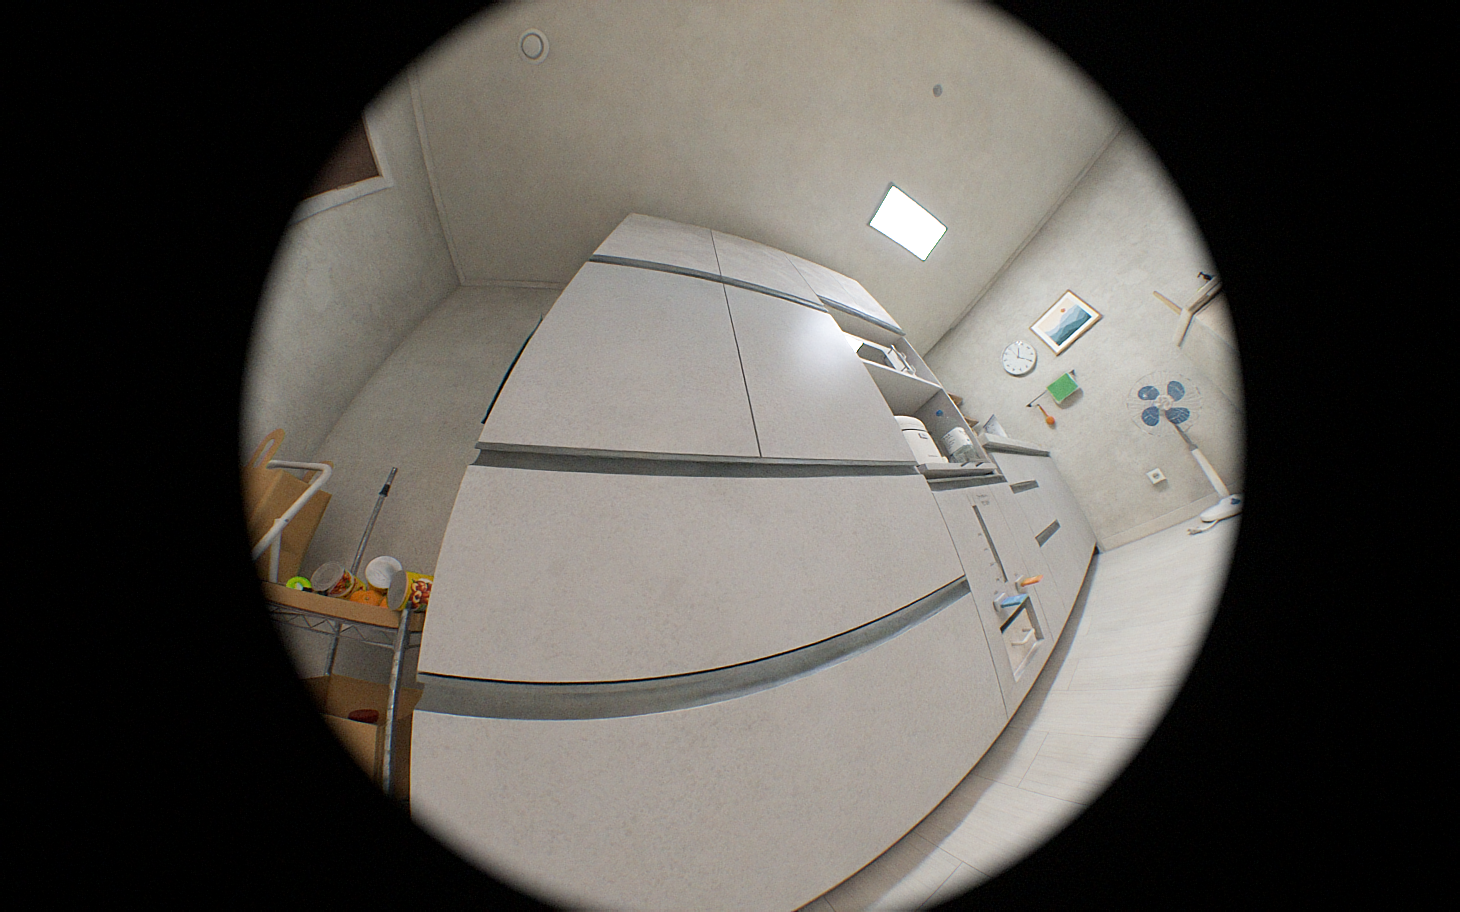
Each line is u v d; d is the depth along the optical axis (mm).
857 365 767
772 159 1043
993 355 1792
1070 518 904
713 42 554
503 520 250
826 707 242
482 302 1145
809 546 372
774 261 1173
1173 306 518
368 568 271
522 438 314
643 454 370
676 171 1042
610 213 1154
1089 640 400
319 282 341
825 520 408
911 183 1133
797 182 1157
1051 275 1237
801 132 927
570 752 147
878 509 459
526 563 237
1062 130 635
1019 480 823
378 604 263
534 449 313
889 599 357
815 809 161
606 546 283
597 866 84
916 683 282
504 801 95
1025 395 1545
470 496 246
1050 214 1115
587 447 345
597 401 393
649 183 1068
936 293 1851
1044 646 382
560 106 648
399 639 214
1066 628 530
